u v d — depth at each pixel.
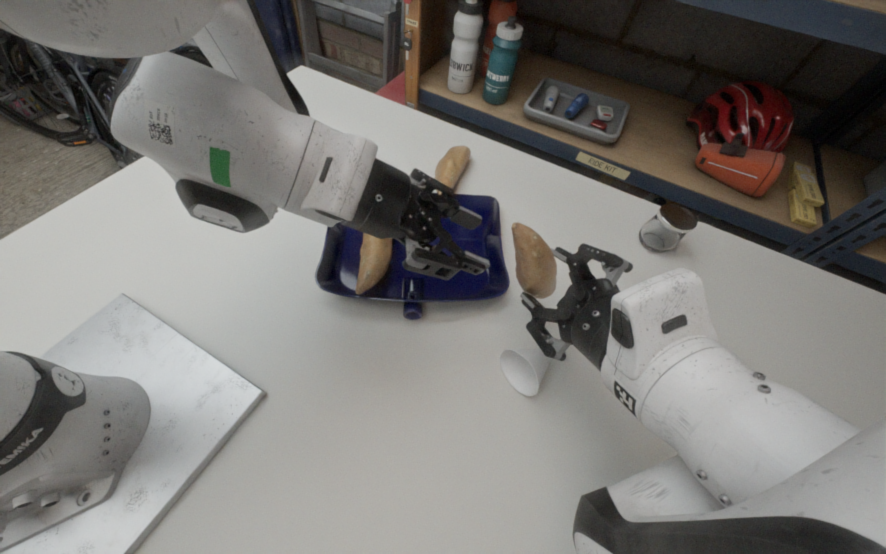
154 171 0.701
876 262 0.715
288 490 0.416
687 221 0.606
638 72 1.047
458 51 0.874
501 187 0.740
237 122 0.246
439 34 1.011
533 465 0.448
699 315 0.253
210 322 0.529
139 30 0.154
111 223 0.621
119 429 0.397
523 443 0.462
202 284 0.564
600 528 0.238
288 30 1.473
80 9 0.134
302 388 0.483
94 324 0.498
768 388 0.204
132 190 0.669
